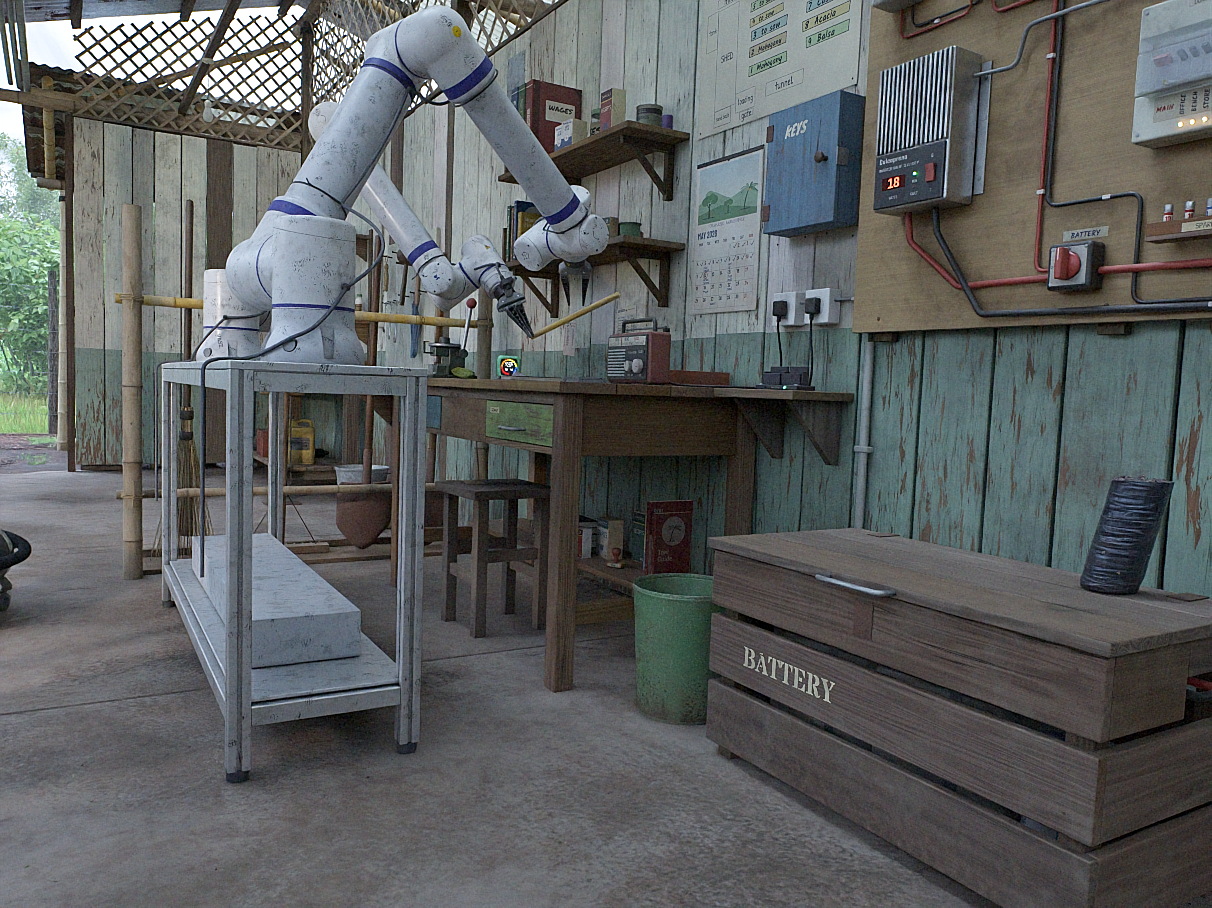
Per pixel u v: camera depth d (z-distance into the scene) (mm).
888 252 2051
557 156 3026
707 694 2042
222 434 7035
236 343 2719
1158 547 1595
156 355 6752
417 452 1784
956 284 1876
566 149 2967
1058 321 1703
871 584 1488
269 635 1861
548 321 3575
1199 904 1381
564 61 3445
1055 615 1289
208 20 6765
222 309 2700
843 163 2130
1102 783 1185
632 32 3036
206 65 5645
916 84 1864
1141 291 1572
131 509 3228
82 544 3866
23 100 6281
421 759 1803
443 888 1347
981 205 1843
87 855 1401
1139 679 1209
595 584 3460
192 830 1489
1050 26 1712
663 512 2551
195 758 1766
